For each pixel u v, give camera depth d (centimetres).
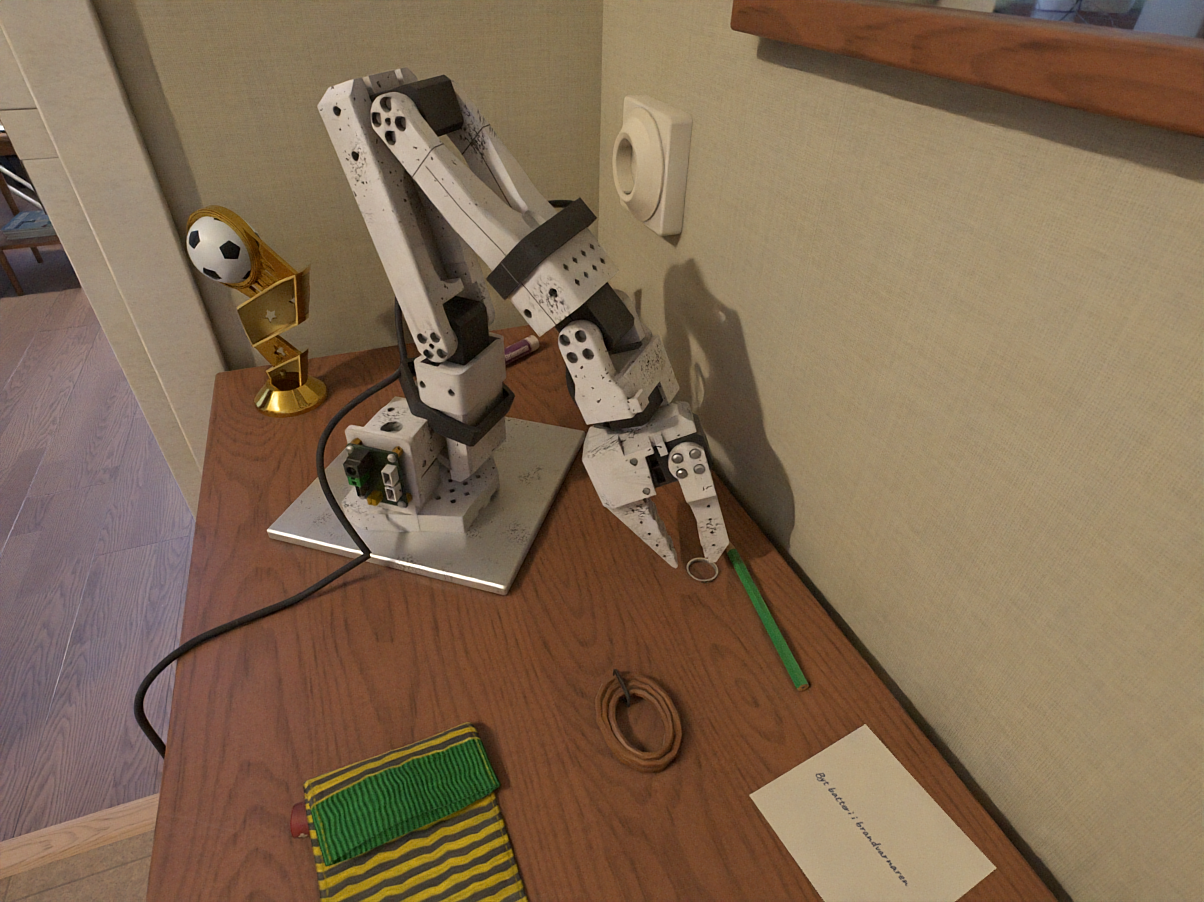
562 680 36.3
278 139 53.6
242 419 55.0
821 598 43.5
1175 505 22.5
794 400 41.9
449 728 34.0
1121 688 25.6
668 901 28.1
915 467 33.3
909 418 33.0
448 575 41.1
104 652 129.9
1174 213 20.8
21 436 183.8
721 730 34.2
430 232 38.2
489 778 31.4
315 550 43.6
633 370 35.1
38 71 45.4
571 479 49.6
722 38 41.2
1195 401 21.3
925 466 32.7
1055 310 25.0
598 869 29.0
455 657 37.4
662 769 32.3
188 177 52.9
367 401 57.4
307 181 56.0
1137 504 23.7
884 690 36.2
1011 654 30.1
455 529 43.6
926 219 29.7
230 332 61.0
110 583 143.5
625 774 32.3
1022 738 30.5
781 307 41.2
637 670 36.9
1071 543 26.3
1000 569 29.8
